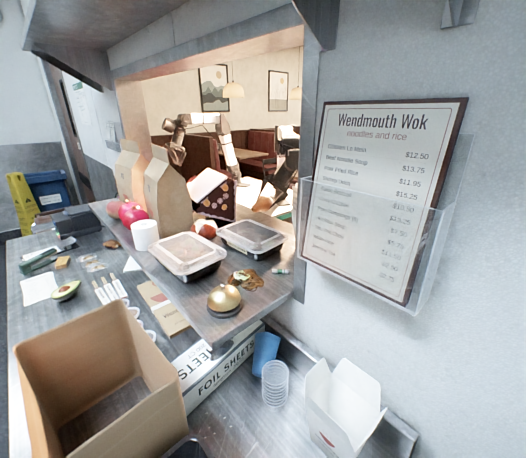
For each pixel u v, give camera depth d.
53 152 3.347
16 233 3.318
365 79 0.417
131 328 0.615
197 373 0.627
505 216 0.336
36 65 3.031
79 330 0.566
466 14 0.310
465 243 0.376
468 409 0.436
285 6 0.483
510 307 0.357
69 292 0.969
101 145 1.836
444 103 0.340
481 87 0.320
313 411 0.433
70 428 0.588
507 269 0.348
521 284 0.342
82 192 3.327
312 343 0.692
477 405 0.423
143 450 0.422
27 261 1.150
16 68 2.931
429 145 0.359
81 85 1.794
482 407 0.418
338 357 0.633
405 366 0.503
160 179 0.895
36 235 1.499
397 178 0.394
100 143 1.843
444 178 0.359
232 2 0.582
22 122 3.083
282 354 0.752
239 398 0.647
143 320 0.889
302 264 0.634
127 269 1.159
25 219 2.831
